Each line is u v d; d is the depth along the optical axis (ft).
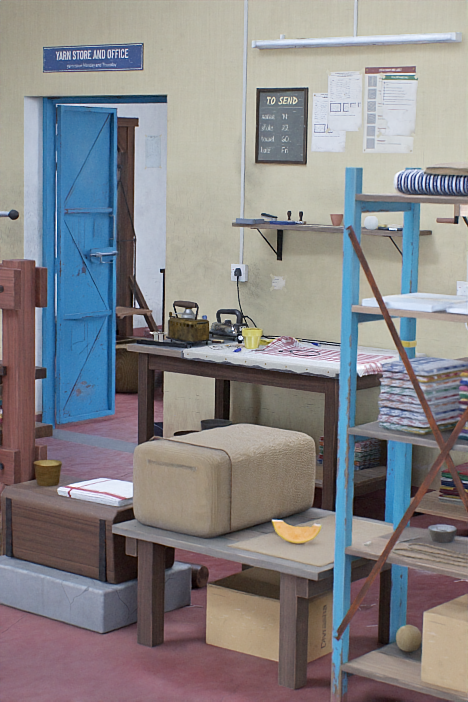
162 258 46.664
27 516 19.044
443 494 22.314
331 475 22.966
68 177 30.920
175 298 27.908
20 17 29.811
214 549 16.736
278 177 26.174
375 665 15.768
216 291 27.276
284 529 17.003
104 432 31.008
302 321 26.122
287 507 18.015
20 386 19.852
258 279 26.647
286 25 25.782
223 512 17.078
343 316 15.378
